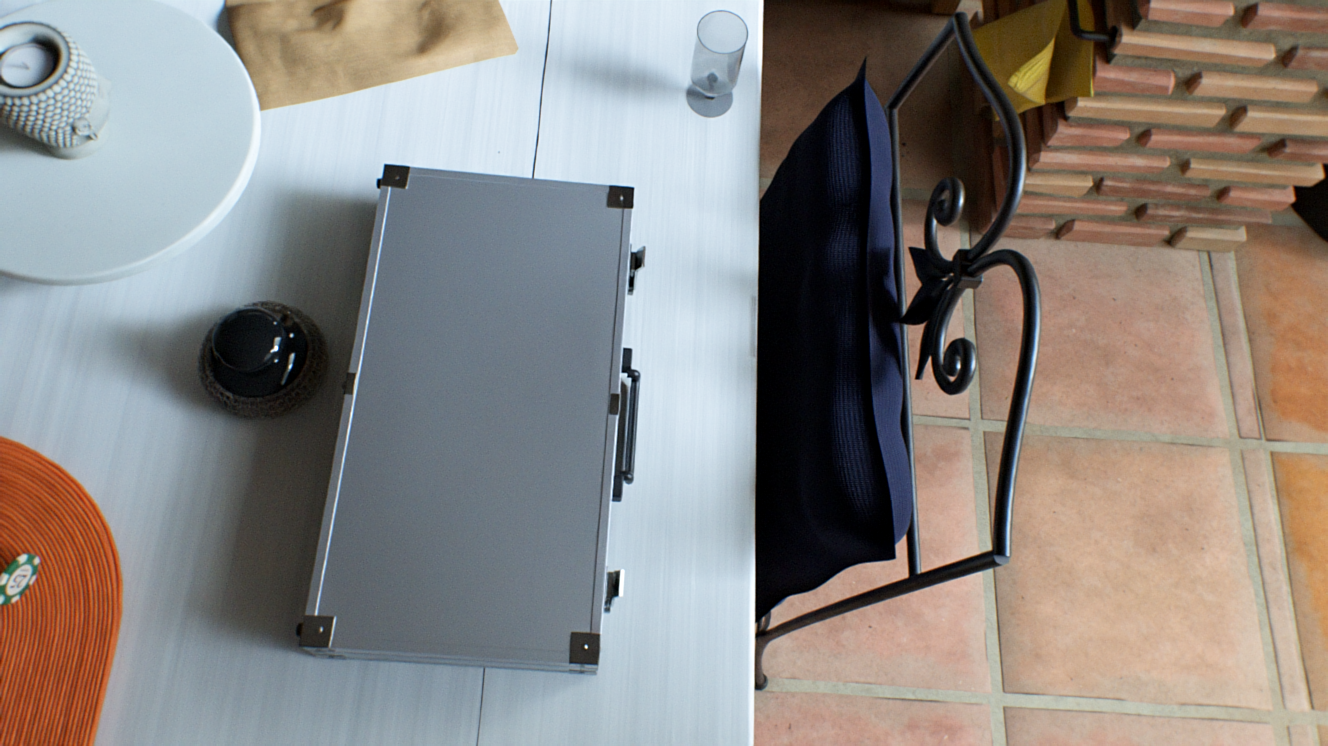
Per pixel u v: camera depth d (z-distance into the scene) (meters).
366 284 0.873
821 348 0.919
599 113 1.026
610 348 0.868
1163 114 1.555
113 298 0.924
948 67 2.025
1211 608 1.679
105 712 0.805
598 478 0.827
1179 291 1.880
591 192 0.920
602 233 0.906
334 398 0.905
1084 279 1.877
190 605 0.836
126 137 0.911
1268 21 1.375
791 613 1.631
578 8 1.068
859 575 1.660
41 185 0.890
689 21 1.072
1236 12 1.383
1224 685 1.637
